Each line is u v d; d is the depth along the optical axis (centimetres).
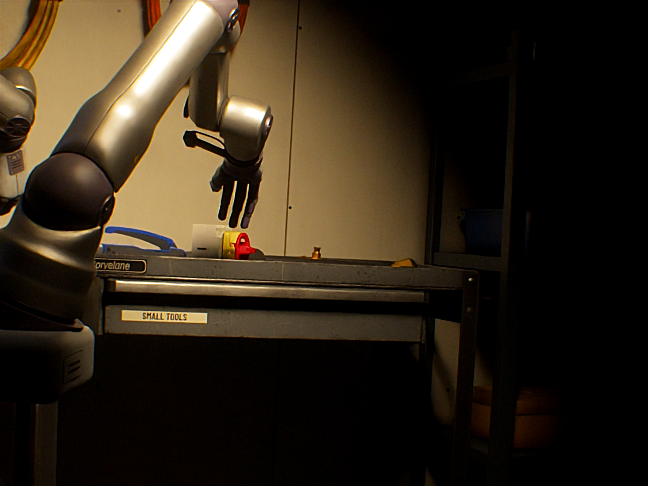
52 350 143.4
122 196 266.2
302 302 225.8
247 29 273.5
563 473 302.1
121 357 267.3
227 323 221.6
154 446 270.2
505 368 249.1
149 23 260.5
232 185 223.0
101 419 266.3
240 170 208.2
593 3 300.4
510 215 248.3
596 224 258.2
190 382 272.2
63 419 263.7
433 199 284.5
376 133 283.6
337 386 282.8
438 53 285.0
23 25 258.1
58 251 152.2
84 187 152.7
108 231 241.5
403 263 256.0
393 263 275.2
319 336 227.0
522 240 249.2
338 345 282.5
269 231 276.7
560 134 298.5
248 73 273.9
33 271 151.0
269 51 275.2
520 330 296.8
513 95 248.9
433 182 284.9
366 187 283.3
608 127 302.7
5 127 203.1
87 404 265.3
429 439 281.1
